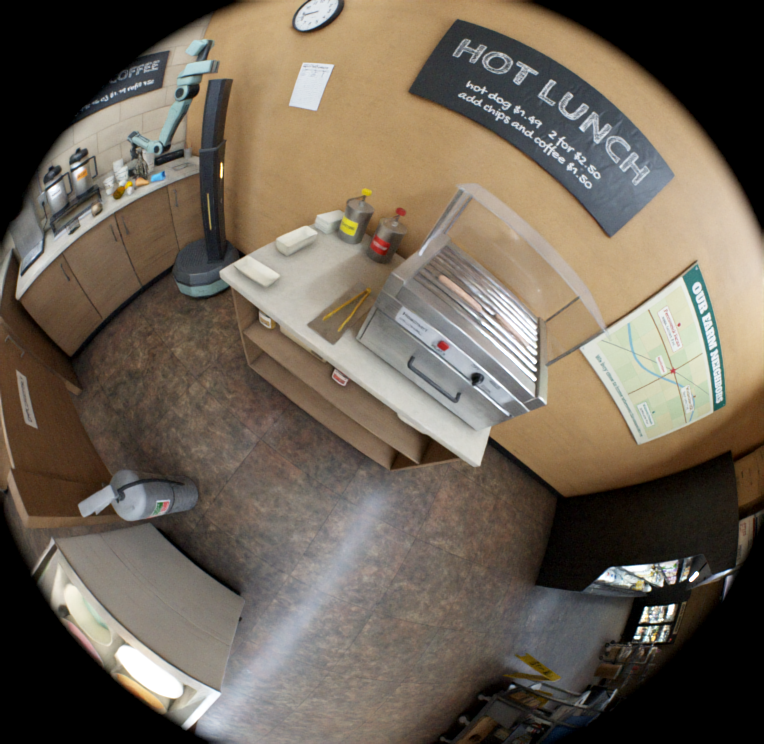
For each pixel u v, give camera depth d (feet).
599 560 3.516
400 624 3.323
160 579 1.370
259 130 2.459
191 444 3.513
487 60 0.750
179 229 3.790
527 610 4.233
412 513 4.680
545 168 1.617
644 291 1.810
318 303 2.513
